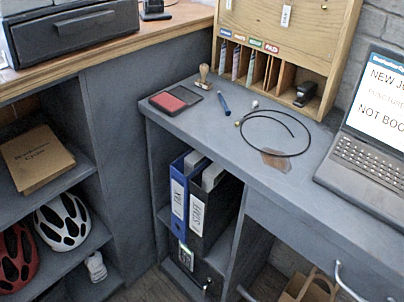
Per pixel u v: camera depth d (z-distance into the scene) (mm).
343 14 614
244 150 667
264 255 1272
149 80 872
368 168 598
